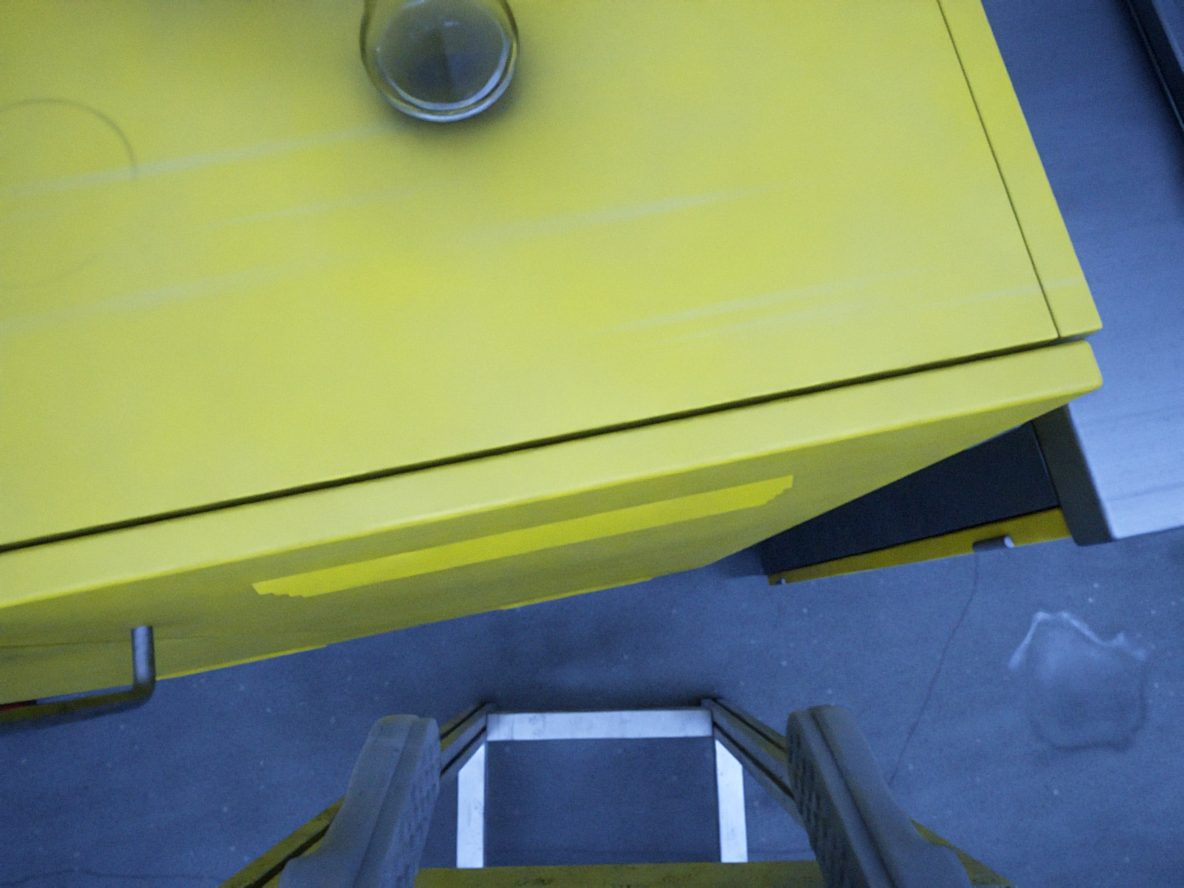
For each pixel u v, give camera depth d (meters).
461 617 1.255
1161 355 0.411
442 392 0.250
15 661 0.420
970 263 0.260
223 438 0.246
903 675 1.234
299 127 0.273
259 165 0.269
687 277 0.259
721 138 0.272
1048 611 1.257
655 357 0.253
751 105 0.275
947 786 1.195
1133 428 0.402
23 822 1.183
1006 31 0.458
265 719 1.218
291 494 0.252
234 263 0.260
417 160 0.270
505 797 1.192
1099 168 0.437
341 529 0.243
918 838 0.111
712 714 1.086
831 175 0.268
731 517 0.447
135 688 0.366
